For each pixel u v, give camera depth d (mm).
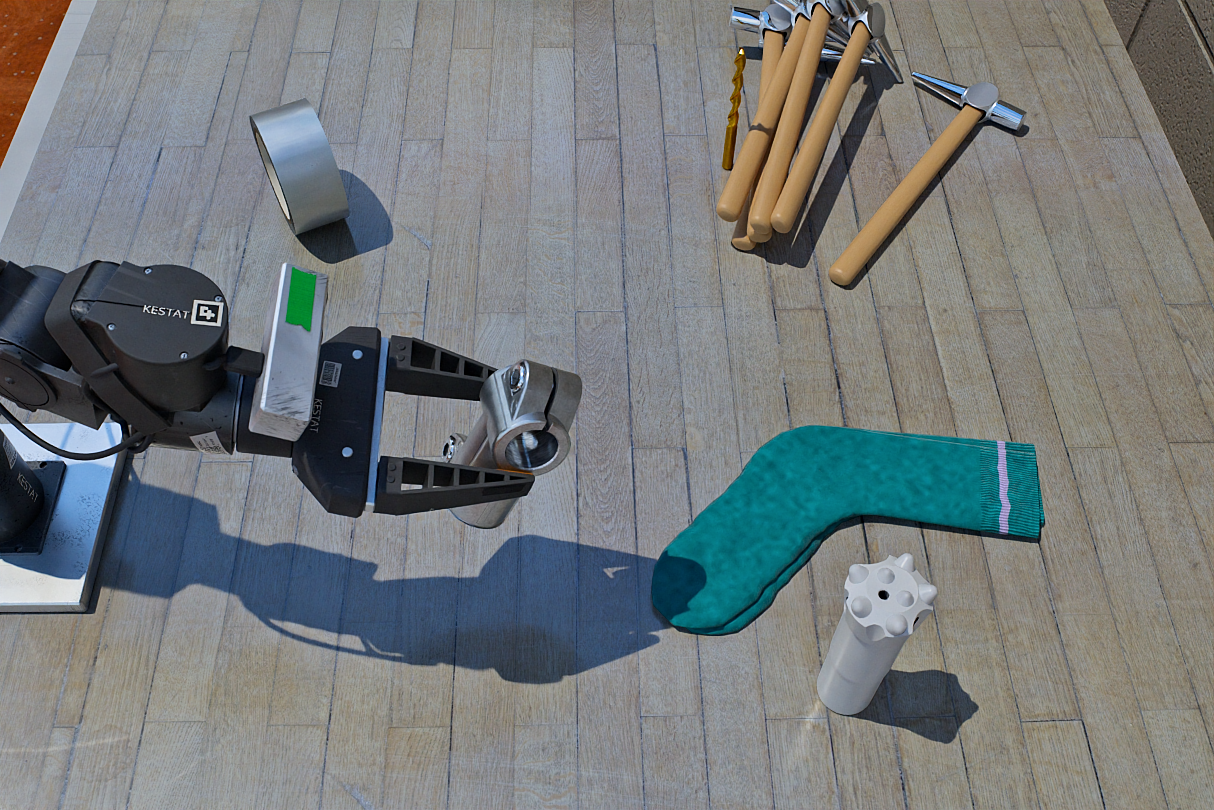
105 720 748
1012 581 814
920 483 844
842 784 729
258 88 1117
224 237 1001
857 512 831
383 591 805
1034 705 760
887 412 898
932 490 840
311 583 808
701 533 818
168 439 598
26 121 1094
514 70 1135
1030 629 792
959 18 1193
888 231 994
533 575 814
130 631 785
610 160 1061
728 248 998
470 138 1077
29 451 853
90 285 545
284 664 773
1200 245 1007
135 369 540
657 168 1055
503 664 775
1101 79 1138
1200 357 933
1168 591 809
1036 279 981
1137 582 813
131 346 533
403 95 1112
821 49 1053
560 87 1120
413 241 1000
